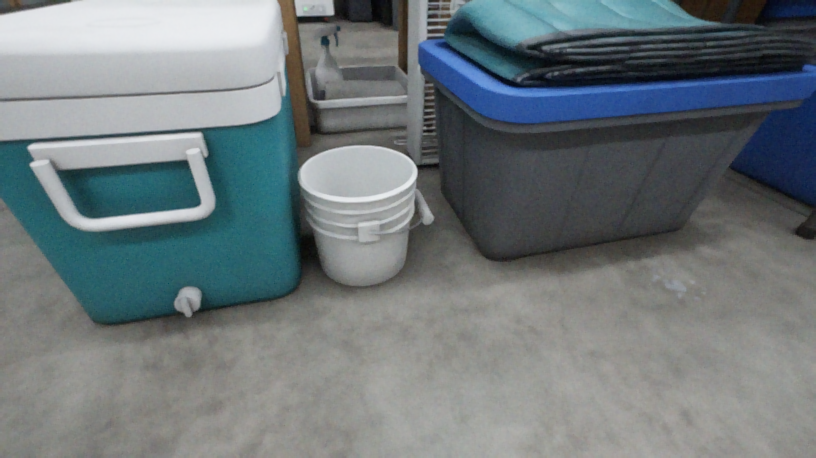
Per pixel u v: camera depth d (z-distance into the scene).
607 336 0.579
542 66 0.513
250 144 0.479
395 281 0.674
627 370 0.531
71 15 0.524
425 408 0.484
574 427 0.466
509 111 0.499
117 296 0.557
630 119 0.546
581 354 0.552
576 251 0.748
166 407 0.482
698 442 0.454
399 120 1.255
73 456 0.436
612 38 0.524
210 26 0.468
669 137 0.623
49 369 0.526
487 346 0.562
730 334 0.585
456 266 0.708
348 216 0.567
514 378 0.520
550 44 0.504
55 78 0.390
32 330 0.580
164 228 0.514
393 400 0.492
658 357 0.549
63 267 0.515
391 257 0.646
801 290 0.667
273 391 0.501
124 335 0.573
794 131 0.893
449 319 0.604
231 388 0.504
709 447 0.450
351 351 0.553
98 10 0.577
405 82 1.415
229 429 0.460
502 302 0.635
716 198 0.921
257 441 0.449
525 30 0.533
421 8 0.811
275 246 0.576
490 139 0.580
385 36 2.779
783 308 0.631
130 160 0.442
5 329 0.582
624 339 0.575
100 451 0.440
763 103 0.593
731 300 0.644
